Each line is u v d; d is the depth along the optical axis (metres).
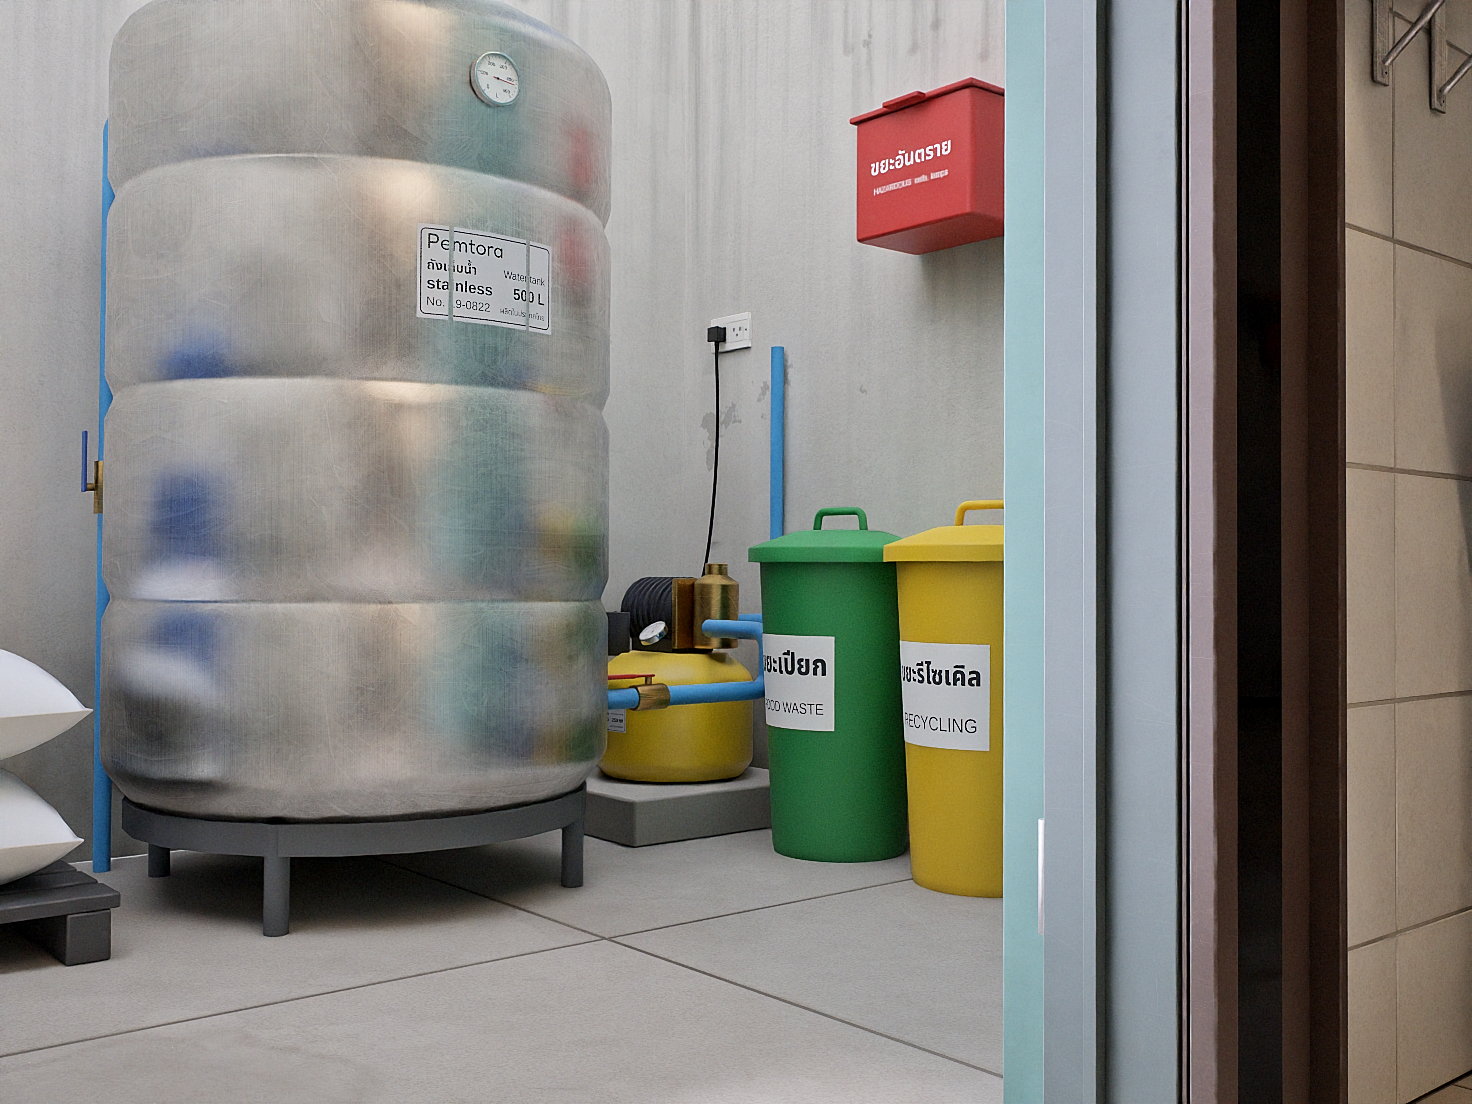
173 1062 1.317
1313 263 1.121
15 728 1.626
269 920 1.772
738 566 2.862
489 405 1.840
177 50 1.804
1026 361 1.156
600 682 2.056
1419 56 1.266
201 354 1.778
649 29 2.961
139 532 1.827
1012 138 1.168
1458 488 1.307
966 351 2.411
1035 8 1.156
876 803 2.258
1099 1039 1.046
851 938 1.781
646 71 2.955
